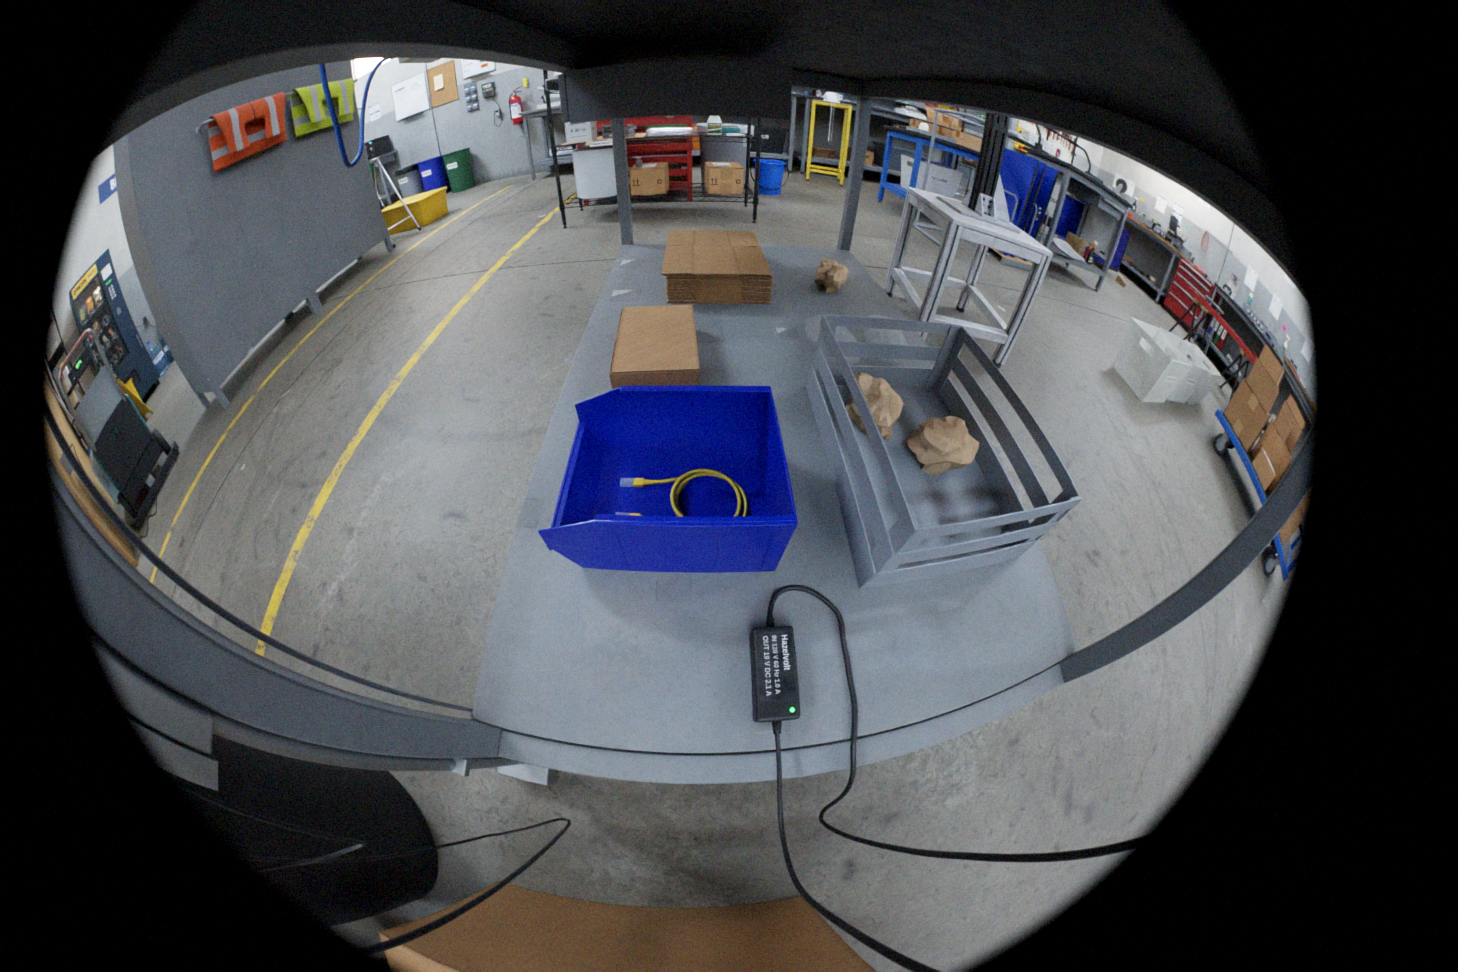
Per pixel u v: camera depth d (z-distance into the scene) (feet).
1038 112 0.978
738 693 1.128
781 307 3.079
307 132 3.761
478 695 1.072
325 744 0.315
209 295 2.724
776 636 1.200
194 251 2.179
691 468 1.886
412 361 3.826
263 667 0.267
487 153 13.255
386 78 9.718
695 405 1.774
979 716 0.898
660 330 2.455
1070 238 6.444
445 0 0.545
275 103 2.546
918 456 1.798
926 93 1.886
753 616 1.350
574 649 1.254
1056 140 9.848
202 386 2.979
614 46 1.833
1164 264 7.142
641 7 1.042
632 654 1.248
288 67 0.265
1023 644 1.041
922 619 1.250
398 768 0.500
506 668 1.171
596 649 1.258
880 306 3.140
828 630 1.279
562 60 1.521
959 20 0.598
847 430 1.651
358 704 0.458
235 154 2.287
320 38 0.262
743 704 1.095
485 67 10.452
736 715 1.066
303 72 2.961
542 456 1.968
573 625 1.326
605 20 1.192
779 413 2.171
